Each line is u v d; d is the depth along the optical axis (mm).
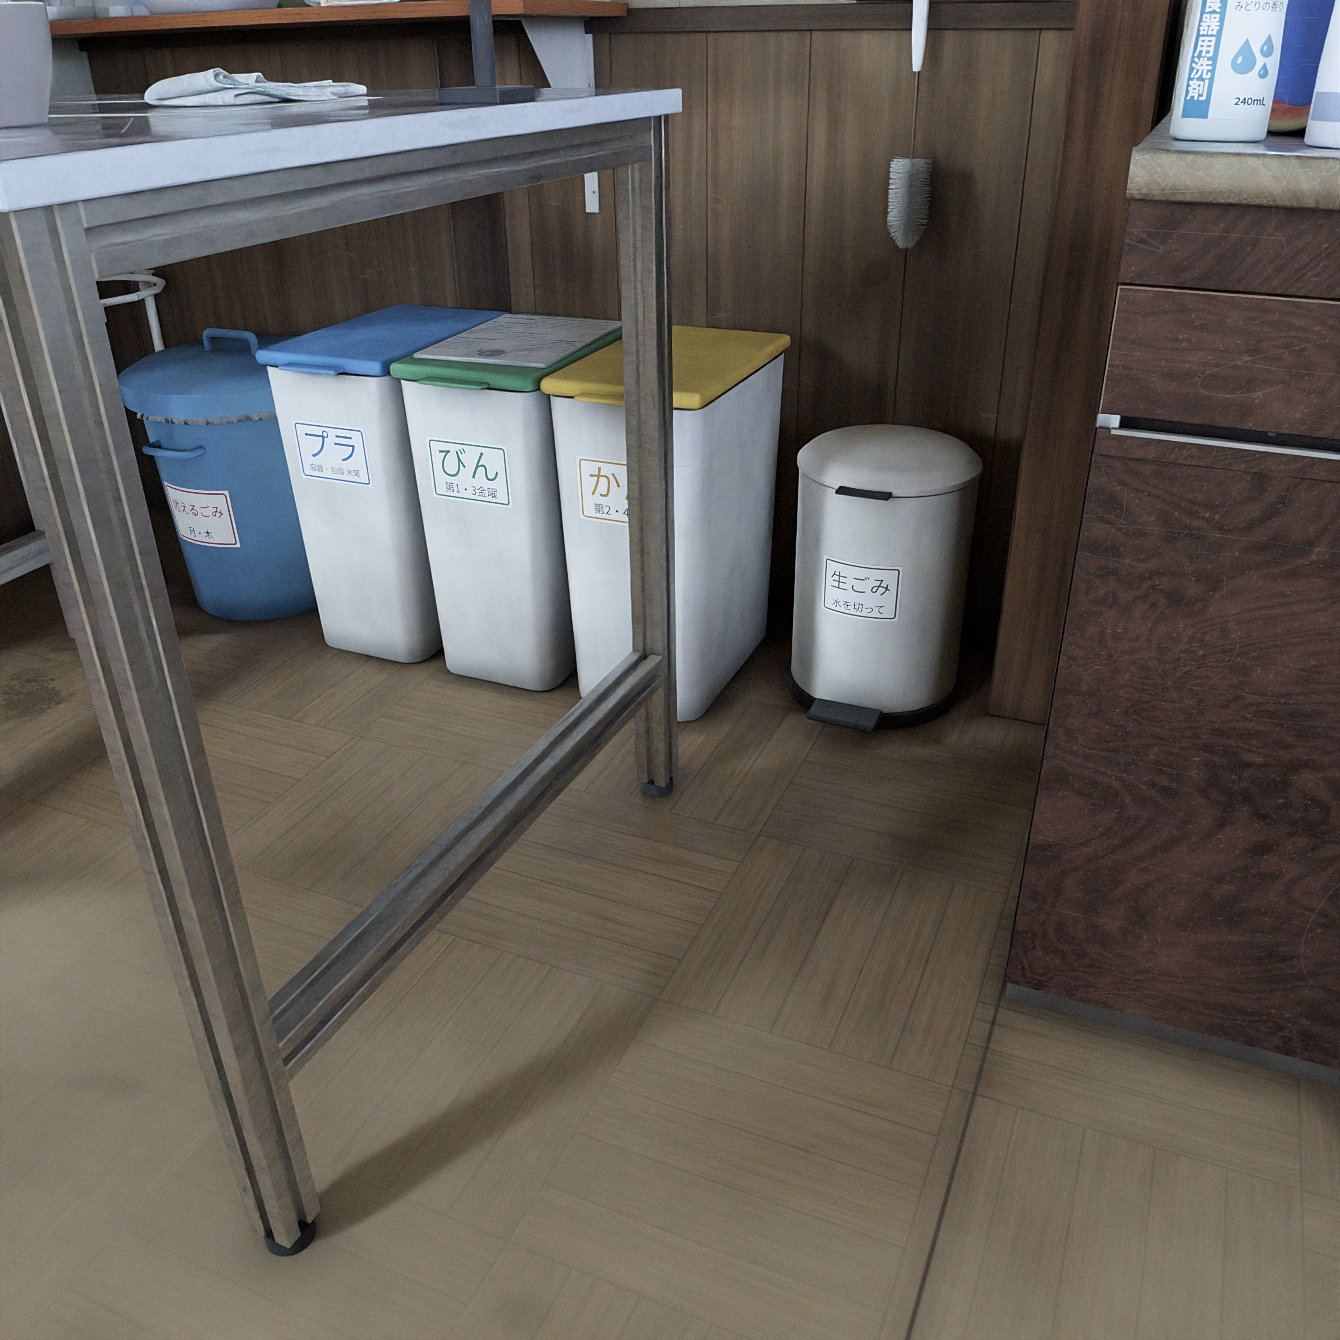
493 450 1660
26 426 645
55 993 1270
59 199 590
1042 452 1557
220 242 706
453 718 1781
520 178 986
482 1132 1104
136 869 1463
